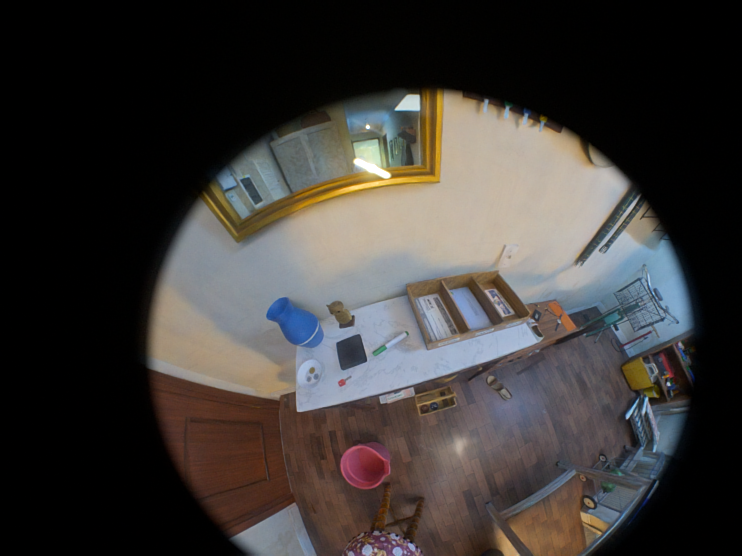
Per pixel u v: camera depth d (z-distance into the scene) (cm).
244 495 43.6
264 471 68.1
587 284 93.1
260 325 45.5
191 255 13.4
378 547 32.0
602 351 130.6
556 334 84.4
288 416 109.7
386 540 35.9
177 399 29.4
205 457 33.7
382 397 118.1
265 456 75.5
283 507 63.1
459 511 79.3
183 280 15.5
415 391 120.7
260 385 89.3
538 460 91.6
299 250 30.3
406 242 39.9
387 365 46.5
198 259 15.4
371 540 35.0
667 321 65.4
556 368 124.7
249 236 20.2
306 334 40.8
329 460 96.1
